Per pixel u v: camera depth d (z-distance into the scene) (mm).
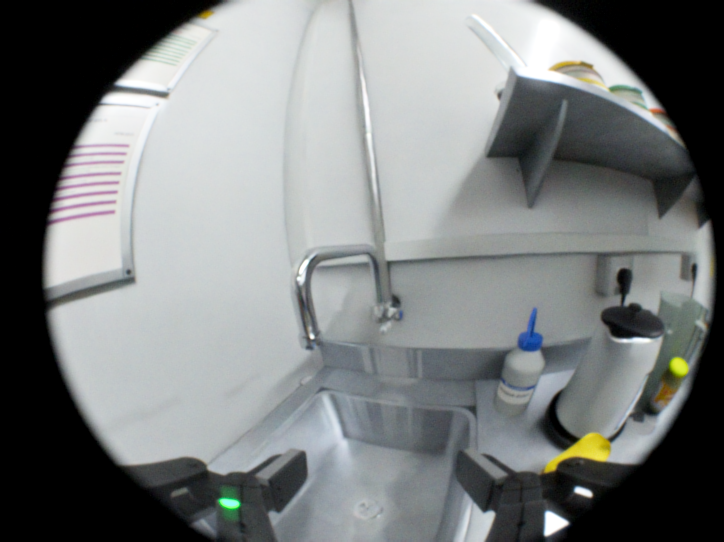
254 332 351
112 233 91
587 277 260
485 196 309
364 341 450
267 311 393
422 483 237
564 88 62
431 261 366
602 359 122
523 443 163
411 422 325
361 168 372
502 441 184
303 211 411
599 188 211
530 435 172
